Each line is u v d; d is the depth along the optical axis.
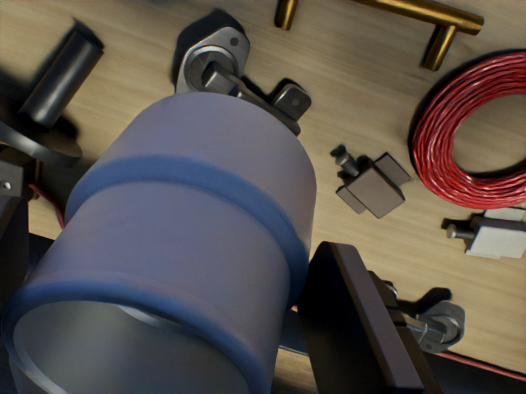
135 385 0.097
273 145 0.098
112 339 0.101
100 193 0.084
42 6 0.270
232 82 0.260
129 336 0.104
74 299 0.064
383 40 0.267
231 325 0.066
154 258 0.067
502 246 0.323
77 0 0.266
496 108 0.285
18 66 0.291
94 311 0.100
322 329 0.089
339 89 0.284
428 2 0.248
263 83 0.285
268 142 0.097
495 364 0.414
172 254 0.068
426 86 0.280
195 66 0.261
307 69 0.279
